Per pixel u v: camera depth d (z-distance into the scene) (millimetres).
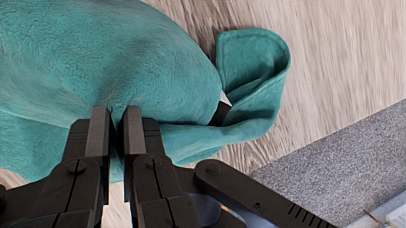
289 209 81
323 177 1456
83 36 126
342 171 1496
